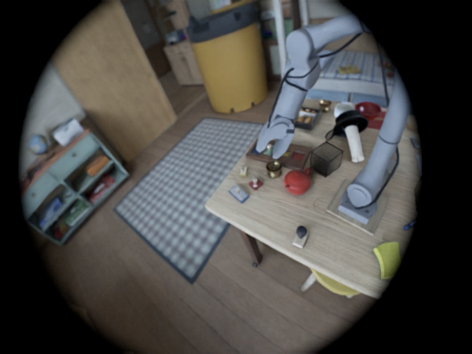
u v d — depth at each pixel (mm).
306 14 2108
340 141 702
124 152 2475
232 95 2427
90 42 1747
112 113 2204
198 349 920
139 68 2297
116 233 1726
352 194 431
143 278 1329
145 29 4813
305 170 599
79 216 1920
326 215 527
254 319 962
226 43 1974
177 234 1512
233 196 682
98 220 1937
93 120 2048
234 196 668
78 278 1477
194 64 3462
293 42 350
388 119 293
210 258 1297
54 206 1712
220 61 2123
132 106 2383
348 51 2160
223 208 659
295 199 596
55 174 1585
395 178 520
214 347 910
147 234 1603
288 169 689
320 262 448
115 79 2107
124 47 2062
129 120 2406
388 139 312
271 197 630
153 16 4828
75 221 1898
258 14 2400
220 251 1311
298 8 2126
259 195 650
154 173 2196
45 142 1538
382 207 472
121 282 1351
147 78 2427
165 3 3040
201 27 1959
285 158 711
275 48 2525
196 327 1011
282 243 514
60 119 1789
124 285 1327
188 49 3259
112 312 1192
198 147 2287
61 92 1716
